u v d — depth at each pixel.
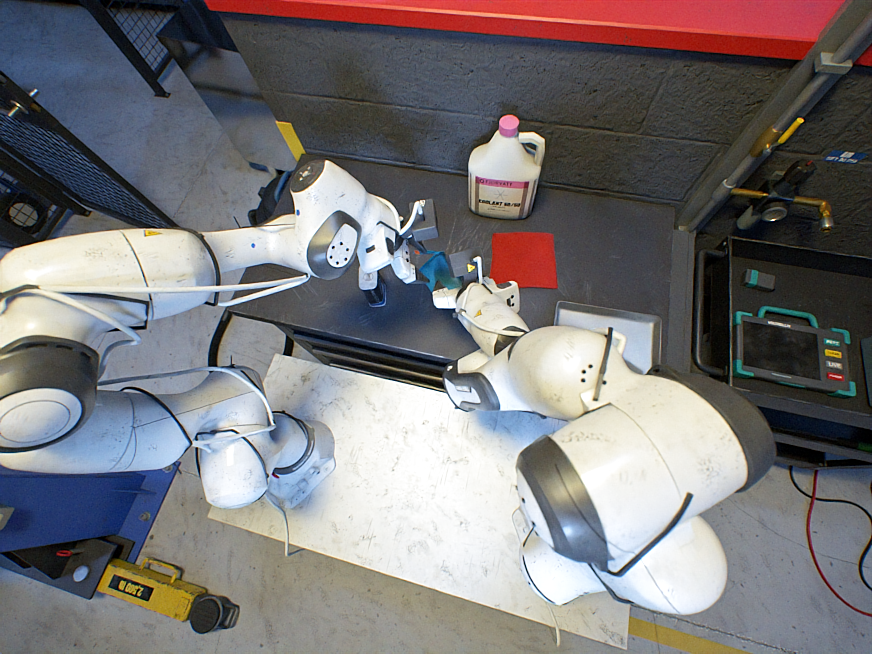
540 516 0.308
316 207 0.584
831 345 1.012
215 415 0.625
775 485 1.635
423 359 1.216
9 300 0.375
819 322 1.067
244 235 0.614
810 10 0.717
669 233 1.082
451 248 1.117
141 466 0.535
